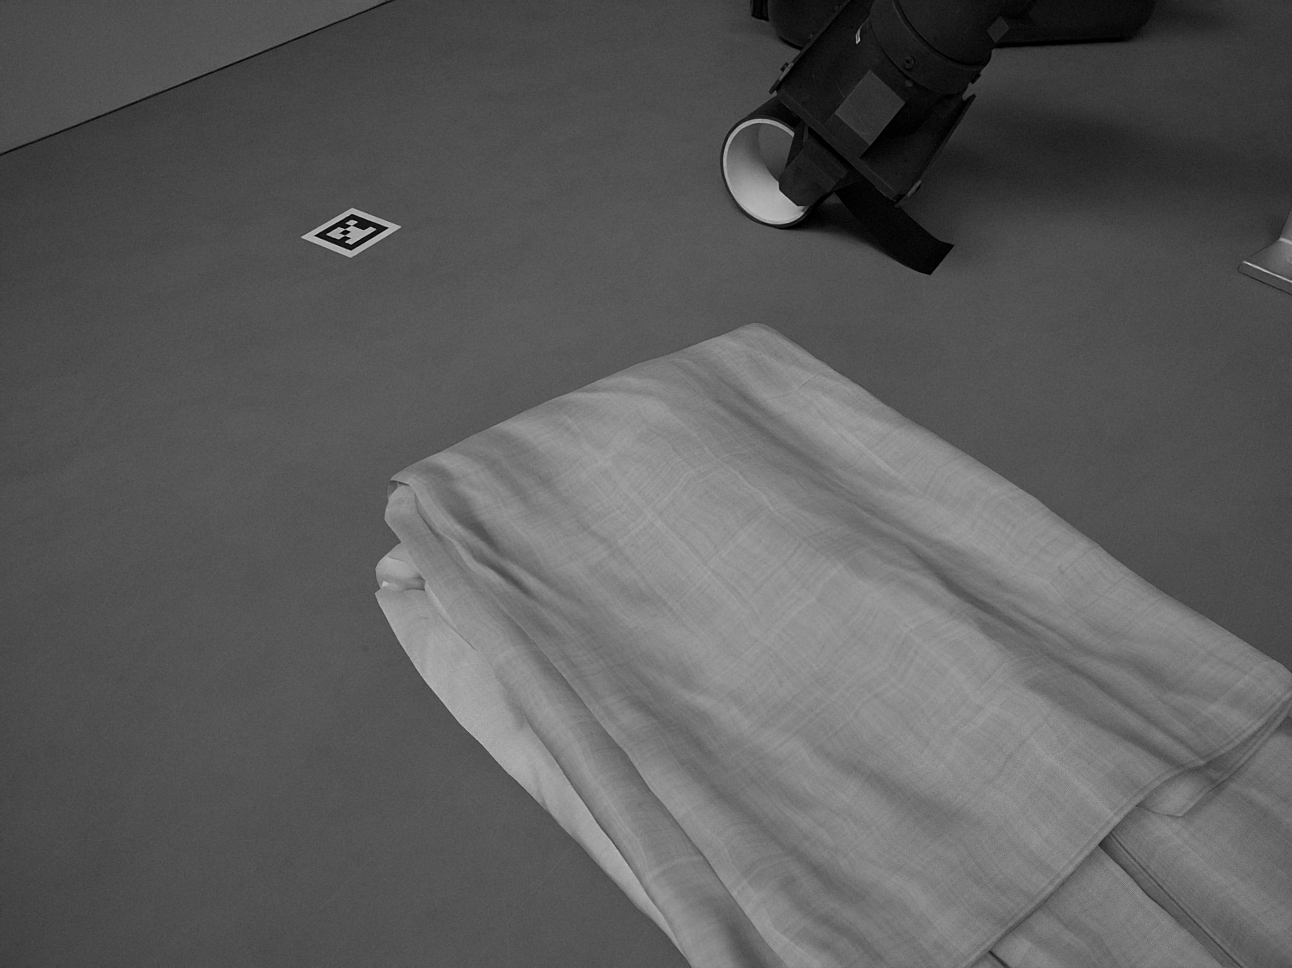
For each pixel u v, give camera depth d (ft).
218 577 1.542
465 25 3.002
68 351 1.950
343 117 2.609
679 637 1.328
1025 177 2.289
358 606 1.493
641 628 1.340
